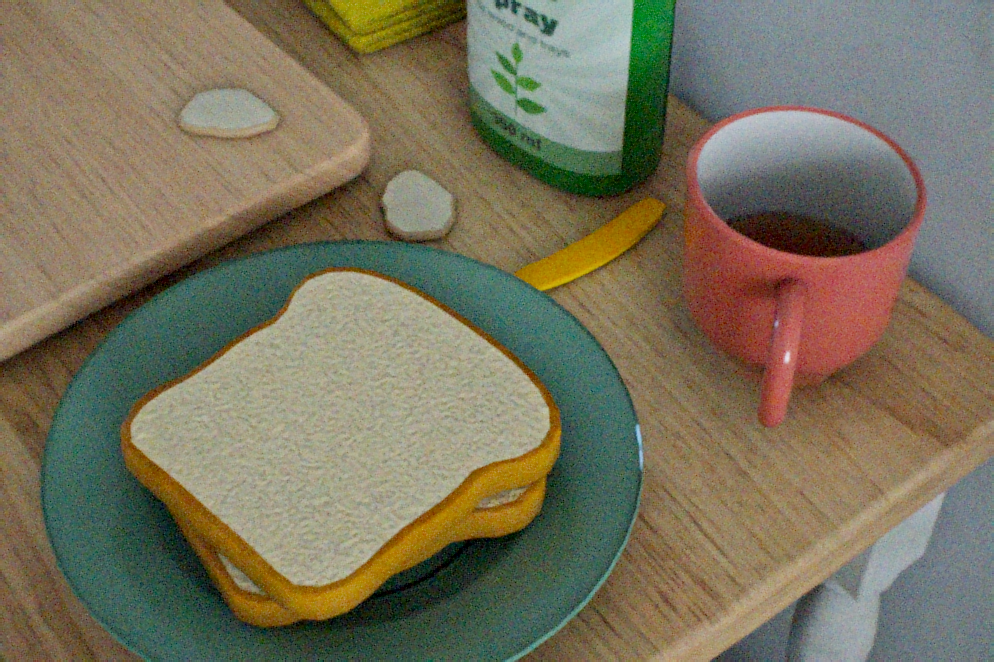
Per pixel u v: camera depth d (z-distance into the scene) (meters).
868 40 0.596
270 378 0.513
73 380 0.539
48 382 0.571
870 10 0.587
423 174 0.641
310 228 0.626
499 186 0.642
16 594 0.506
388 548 0.465
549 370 0.547
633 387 0.567
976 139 0.571
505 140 0.643
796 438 0.550
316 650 0.470
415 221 0.621
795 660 0.717
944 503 0.682
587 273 0.608
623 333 0.586
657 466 0.542
